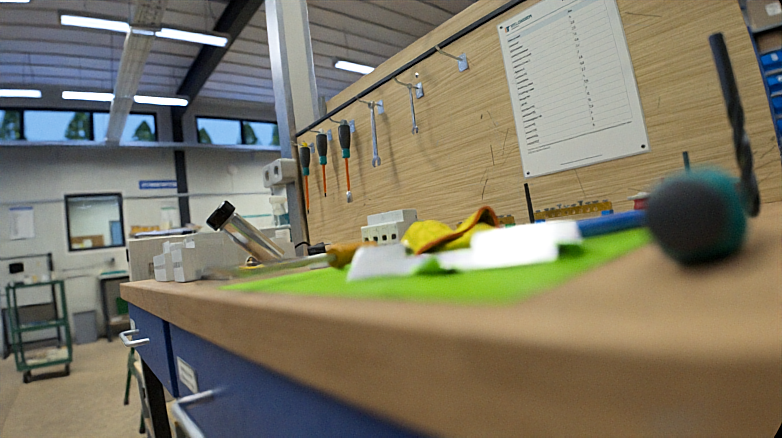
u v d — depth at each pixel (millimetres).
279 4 1408
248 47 5024
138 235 5725
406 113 938
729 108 273
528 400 94
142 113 5987
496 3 823
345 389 158
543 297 126
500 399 100
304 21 1469
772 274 95
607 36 577
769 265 107
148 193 5892
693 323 73
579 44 613
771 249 132
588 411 82
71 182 5235
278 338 205
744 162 266
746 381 58
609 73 581
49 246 4963
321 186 1261
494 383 101
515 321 102
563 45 634
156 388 937
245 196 6874
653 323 79
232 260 616
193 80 5381
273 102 7054
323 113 1355
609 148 592
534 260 215
